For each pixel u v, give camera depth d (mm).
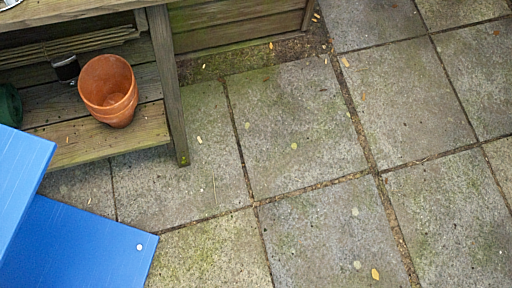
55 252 1288
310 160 1502
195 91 1564
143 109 1226
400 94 1647
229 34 1587
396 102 1632
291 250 1374
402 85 1665
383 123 1590
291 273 1346
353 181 1487
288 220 1411
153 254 1315
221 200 1417
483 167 1560
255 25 1591
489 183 1537
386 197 1481
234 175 1455
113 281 1272
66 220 1327
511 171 1563
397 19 1791
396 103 1630
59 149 1155
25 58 1205
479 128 1622
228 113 1543
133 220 1362
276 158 1492
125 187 1400
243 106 1559
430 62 1721
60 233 1310
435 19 1813
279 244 1377
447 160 1556
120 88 1176
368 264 1380
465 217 1476
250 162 1476
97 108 1034
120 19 1363
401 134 1579
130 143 1182
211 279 1315
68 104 1209
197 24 1481
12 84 1141
